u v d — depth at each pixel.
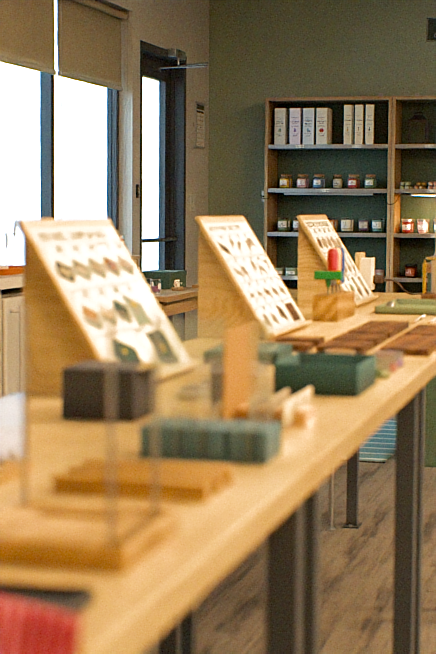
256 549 5.188
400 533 3.087
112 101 8.833
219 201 10.570
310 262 4.688
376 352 2.920
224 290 3.545
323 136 10.075
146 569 1.283
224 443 1.820
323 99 10.011
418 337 3.432
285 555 1.908
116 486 1.602
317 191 10.072
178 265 10.024
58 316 2.482
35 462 1.815
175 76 9.932
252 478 1.718
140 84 8.999
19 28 7.299
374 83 10.240
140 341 2.652
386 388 2.588
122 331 2.596
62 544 1.282
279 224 10.221
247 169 10.503
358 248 10.340
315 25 10.310
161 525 1.372
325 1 10.281
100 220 2.829
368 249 10.323
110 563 1.272
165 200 9.908
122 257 2.824
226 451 1.830
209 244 3.545
